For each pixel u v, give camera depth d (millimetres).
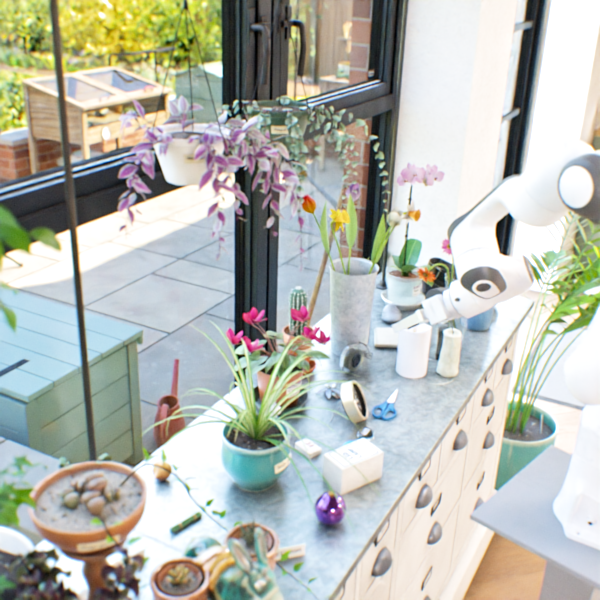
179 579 1125
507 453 2796
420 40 2398
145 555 1354
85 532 1075
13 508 1053
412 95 2469
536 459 1708
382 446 1680
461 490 2217
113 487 1183
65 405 2620
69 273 4787
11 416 2503
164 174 1415
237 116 1614
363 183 2637
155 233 5507
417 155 2529
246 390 1520
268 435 1540
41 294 4487
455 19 2328
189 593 1120
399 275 2343
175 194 6389
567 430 3387
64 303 4388
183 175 1382
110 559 1342
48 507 1139
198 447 1652
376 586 1639
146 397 3509
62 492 1138
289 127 1561
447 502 2085
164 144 1308
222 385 3630
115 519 1119
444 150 2481
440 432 1737
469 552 2472
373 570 1574
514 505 1561
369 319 2024
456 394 1891
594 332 1359
